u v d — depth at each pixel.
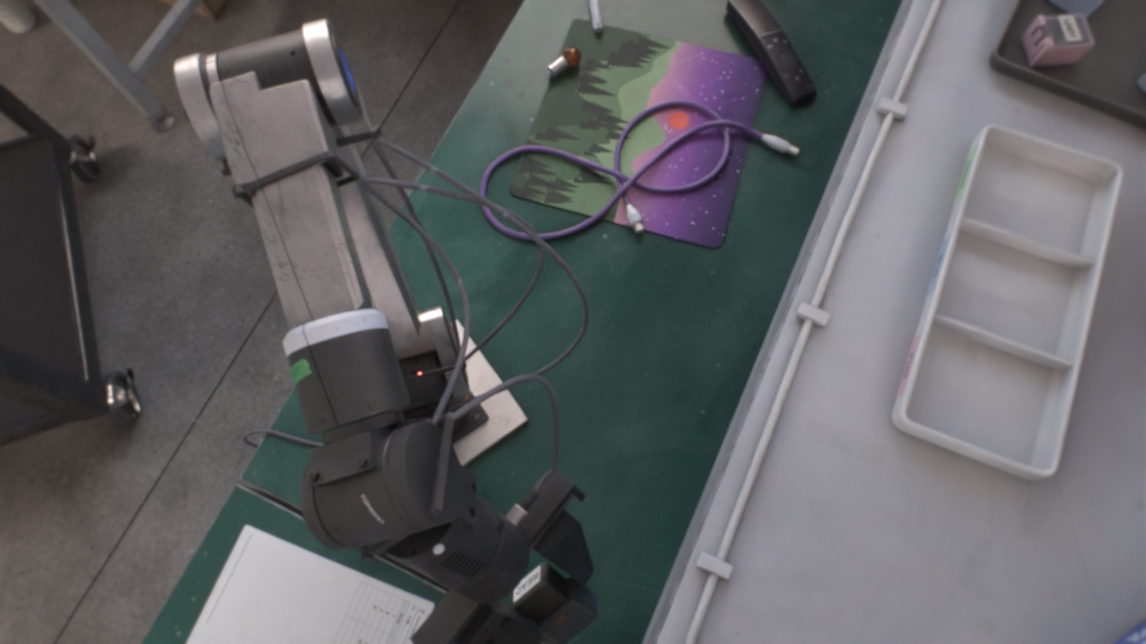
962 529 0.413
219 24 1.974
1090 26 0.514
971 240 0.466
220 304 1.712
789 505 0.420
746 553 0.413
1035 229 0.466
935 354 0.443
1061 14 0.518
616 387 0.795
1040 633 0.395
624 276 0.836
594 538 0.745
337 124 0.501
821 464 0.427
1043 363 0.436
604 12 0.956
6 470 1.605
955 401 0.433
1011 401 0.432
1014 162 0.482
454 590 0.513
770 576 0.409
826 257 0.469
